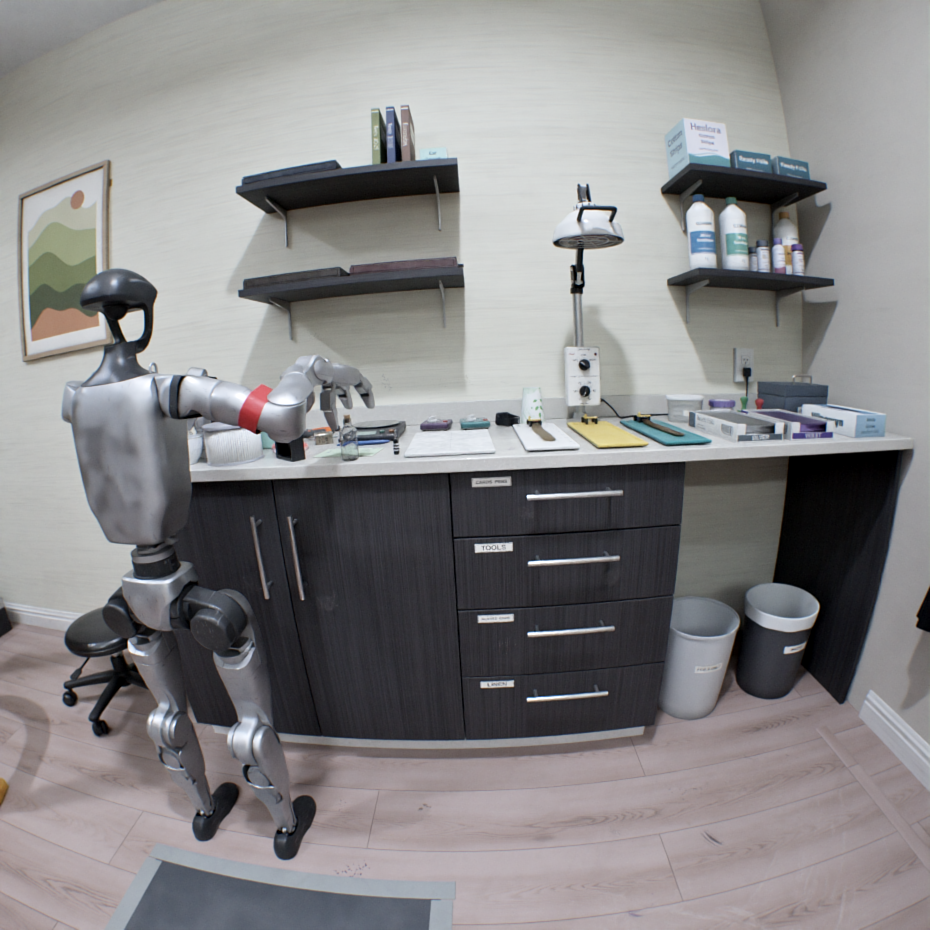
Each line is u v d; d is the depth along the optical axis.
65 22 1.147
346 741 1.293
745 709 1.288
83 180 1.407
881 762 0.921
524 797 1.088
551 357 1.536
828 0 0.883
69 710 1.304
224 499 1.069
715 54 1.277
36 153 1.381
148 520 0.715
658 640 1.119
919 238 0.874
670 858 0.839
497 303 1.505
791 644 1.241
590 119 1.362
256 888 0.796
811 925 0.572
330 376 0.898
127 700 1.416
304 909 0.758
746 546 1.655
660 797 1.025
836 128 1.074
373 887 0.829
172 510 0.751
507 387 1.559
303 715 1.196
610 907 0.744
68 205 1.427
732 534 1.646
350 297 1.510
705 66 1.292
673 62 1.297
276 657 1.157
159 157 1.404
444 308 1.495
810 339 1.439
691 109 1.334
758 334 1.493
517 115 1.369
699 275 1.246
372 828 1.001
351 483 1.052
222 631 0.774
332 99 1.365
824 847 0.743
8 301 1.517
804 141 1.246
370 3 1.278
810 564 1.436
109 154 1.396
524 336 1.524
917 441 0.981
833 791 0.890
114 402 0.669
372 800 1.093
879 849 0.677
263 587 1.070
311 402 0.779
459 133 1.388
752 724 1.216
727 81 1.299
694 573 1.681
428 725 1.188
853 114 0.981
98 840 0.830
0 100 1.311
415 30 1.303
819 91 1.091
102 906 0.653
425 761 1.239
